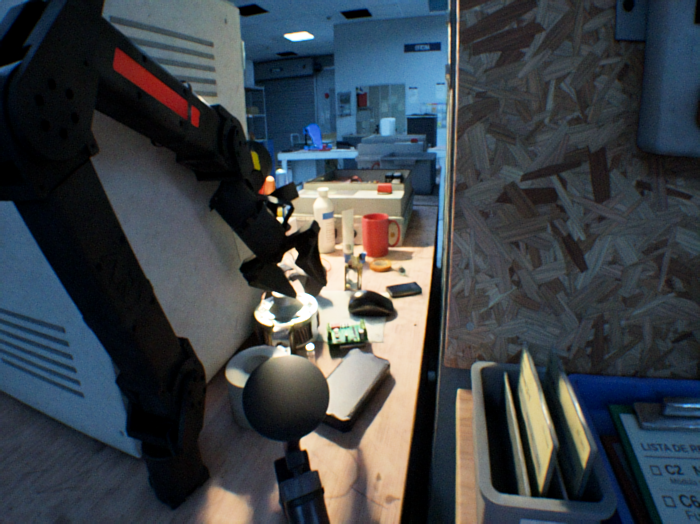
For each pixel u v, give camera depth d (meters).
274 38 8.365
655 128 0.244
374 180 1.591
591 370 0.340
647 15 0.248
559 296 0.331
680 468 0.209
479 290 0.352
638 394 0.286
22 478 0.356
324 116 11.346
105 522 0.322
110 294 0.262
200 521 0.335
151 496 0.357
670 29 0.218
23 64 0.174
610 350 0.329
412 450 1.180
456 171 0.330
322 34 8.282
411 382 0.533
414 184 1.868
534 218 0.320
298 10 6.372
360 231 1.144
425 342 1.729
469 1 0.289
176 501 0.345
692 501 0.190
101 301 0.258
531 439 0.230
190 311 0.488
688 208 0.277
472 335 0.366
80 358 0.375
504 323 0.354
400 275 0.911
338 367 0.543
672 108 0.229
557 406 0.242
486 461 0.214
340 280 0.896
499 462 0.267
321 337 0.658
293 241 0.521
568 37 0.274
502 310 0.351
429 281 0.870
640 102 0.269
